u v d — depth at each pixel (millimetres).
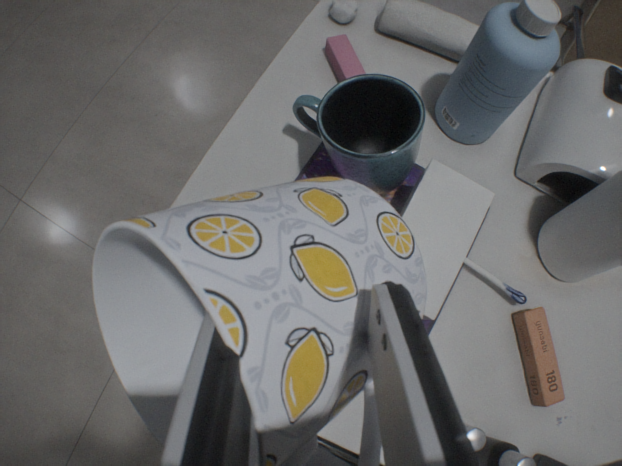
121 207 1187
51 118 1271
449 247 332
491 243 413
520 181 439
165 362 143
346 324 104
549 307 395
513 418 358
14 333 1038
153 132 1274
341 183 144
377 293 97
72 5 1453
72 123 1269
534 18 280
